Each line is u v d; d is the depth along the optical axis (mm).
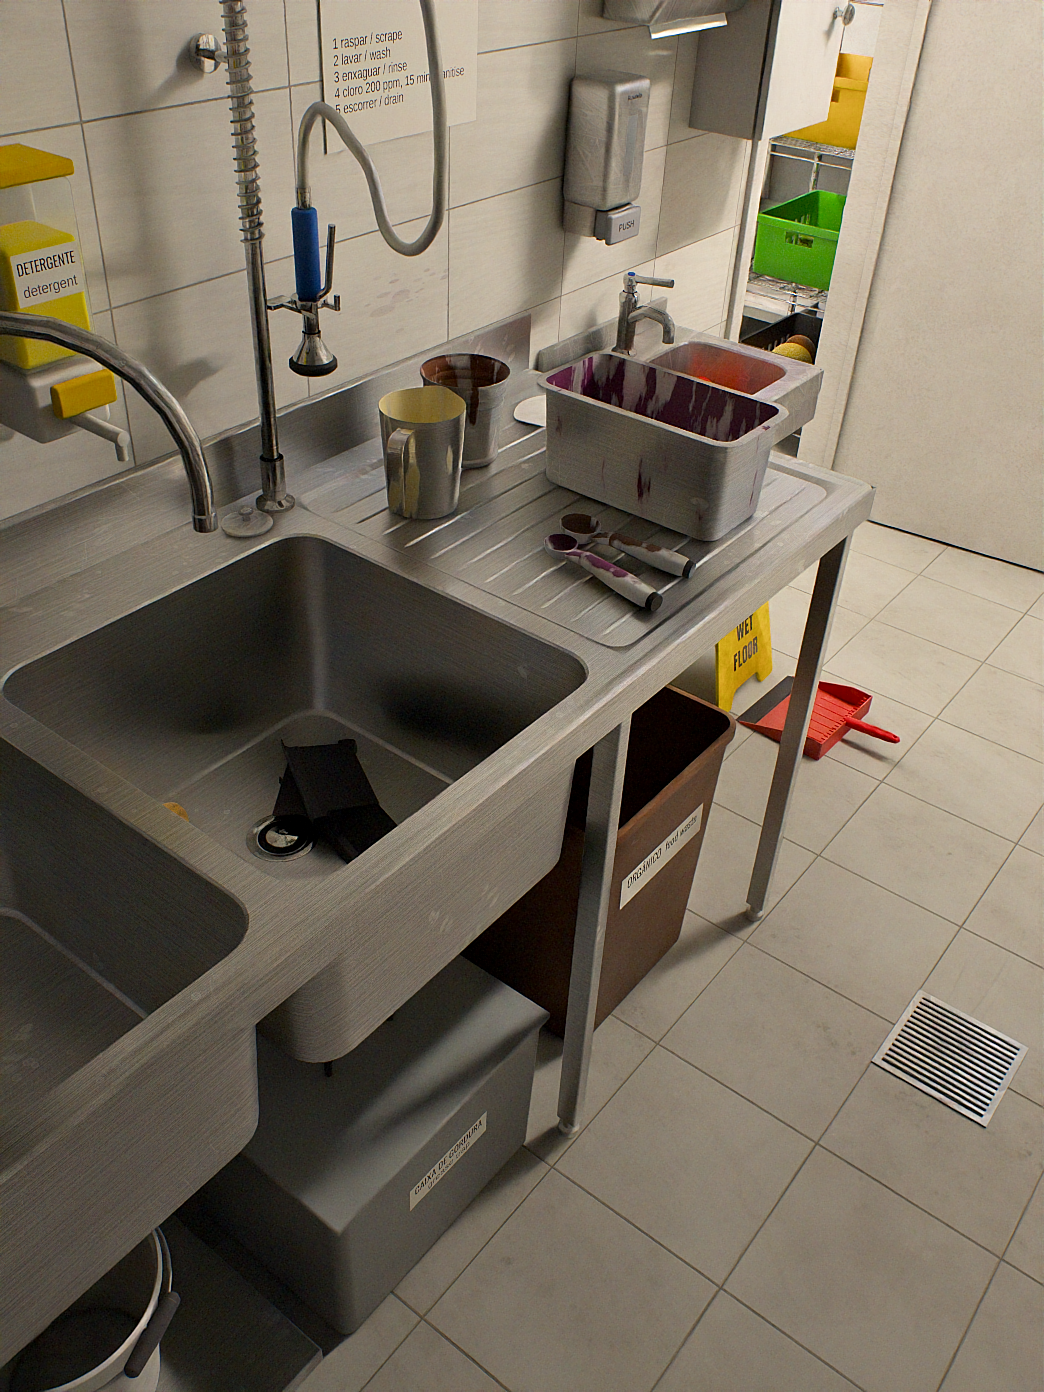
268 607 1640
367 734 1733
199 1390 1425
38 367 1275
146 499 1556
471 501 1724
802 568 1687
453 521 1675
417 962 1338
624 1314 1713
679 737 2093
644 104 1932
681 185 2290
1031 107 2886
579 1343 1678
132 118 1347
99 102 1309
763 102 2124
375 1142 1574
